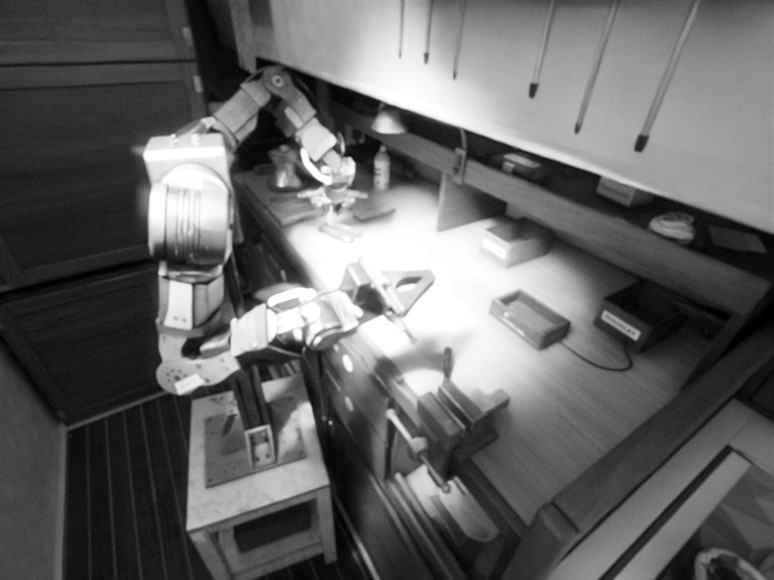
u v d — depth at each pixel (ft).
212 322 1.900
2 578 3.091
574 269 3.312
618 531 1.574
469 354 2.451
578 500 1.218
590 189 2.956
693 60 1.057
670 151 1.204
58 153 3.728
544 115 1.525
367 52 2.376
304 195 3.259
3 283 4.043
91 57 3.506
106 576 3.829
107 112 3.771
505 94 1.639
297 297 3.379
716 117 1.070
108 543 4.061
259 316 1.818
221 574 3.300
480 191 3.785
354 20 2.341
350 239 3.512
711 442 1.921
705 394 1.579
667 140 1.197
